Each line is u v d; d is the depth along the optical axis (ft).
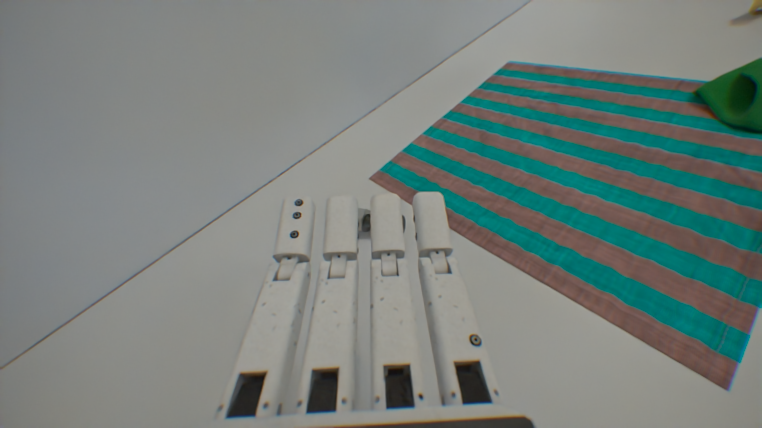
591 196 0.723
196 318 0.837
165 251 1.085
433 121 1.159
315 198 1.050
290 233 0.356
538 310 0.588
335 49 1.112
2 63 0.648
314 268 0.833
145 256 1.049
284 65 1.025
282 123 1.125
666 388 0.459
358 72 1.224
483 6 1.491
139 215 0.971
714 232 0.586
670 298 0.534
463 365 0.273
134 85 0.803
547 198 0.757
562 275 0.617
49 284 0.908
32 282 0.878
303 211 0.375
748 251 0.547
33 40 0.659
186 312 0.864
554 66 1.163
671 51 1.015
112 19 0.718
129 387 0.749
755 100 0.706
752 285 0.512
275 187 1.175
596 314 0.554
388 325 0.273
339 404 0.221
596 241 0.644
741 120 0.716
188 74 0.867
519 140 0.935
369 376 0.598
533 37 1.390
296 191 1.114
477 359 0.247
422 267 0.336
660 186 0.687
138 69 0.793
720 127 0.747
